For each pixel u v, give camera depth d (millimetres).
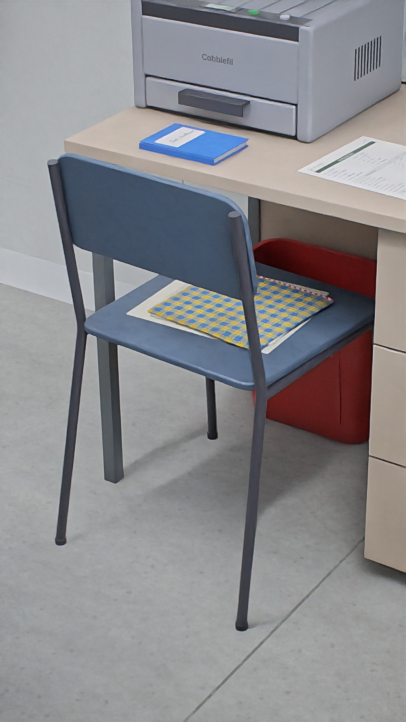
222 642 2644
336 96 2739
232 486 3077
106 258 2855
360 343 3054
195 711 2490
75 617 2713
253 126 2753
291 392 3223
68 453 2834
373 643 2634
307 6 2825
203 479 3101
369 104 2858
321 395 3177
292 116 2696
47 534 2940
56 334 3674
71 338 3655
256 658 2605
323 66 2669
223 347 2638
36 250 3829
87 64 3485
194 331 2692
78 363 2768
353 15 2714
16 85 3637
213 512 2996
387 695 2515
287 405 3248
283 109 2700
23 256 3859
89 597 2763
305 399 3209
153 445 3220
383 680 2548
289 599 2747
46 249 3807
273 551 2878
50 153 3665
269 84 2698
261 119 2736
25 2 3514
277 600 2746
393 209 2441
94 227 2579
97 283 2885
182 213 2420
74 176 2539
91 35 3443
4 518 2990
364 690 2527
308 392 3195
